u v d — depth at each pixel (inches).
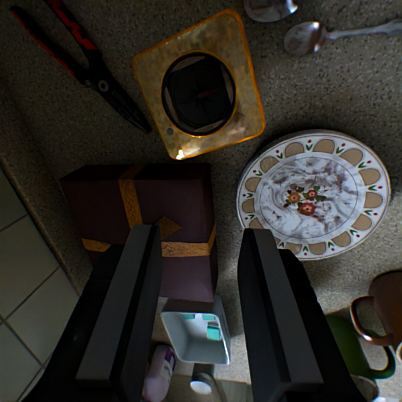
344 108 10.34
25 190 13.39
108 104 12.34
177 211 11.83
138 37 10.63
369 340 11.94
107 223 13.13
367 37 9.10
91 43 10.83
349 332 15.01
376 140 10.68
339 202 11.44
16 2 10.95
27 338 13.05
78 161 14.36
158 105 7.54
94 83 11.49
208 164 12.57
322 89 10.18
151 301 2.30
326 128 10.85
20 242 13.17
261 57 10.07
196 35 6.46
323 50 9.55
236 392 32.55
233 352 20.35
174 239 12.72
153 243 2.29
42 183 14.44
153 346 22.43
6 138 12.66
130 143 13.13
